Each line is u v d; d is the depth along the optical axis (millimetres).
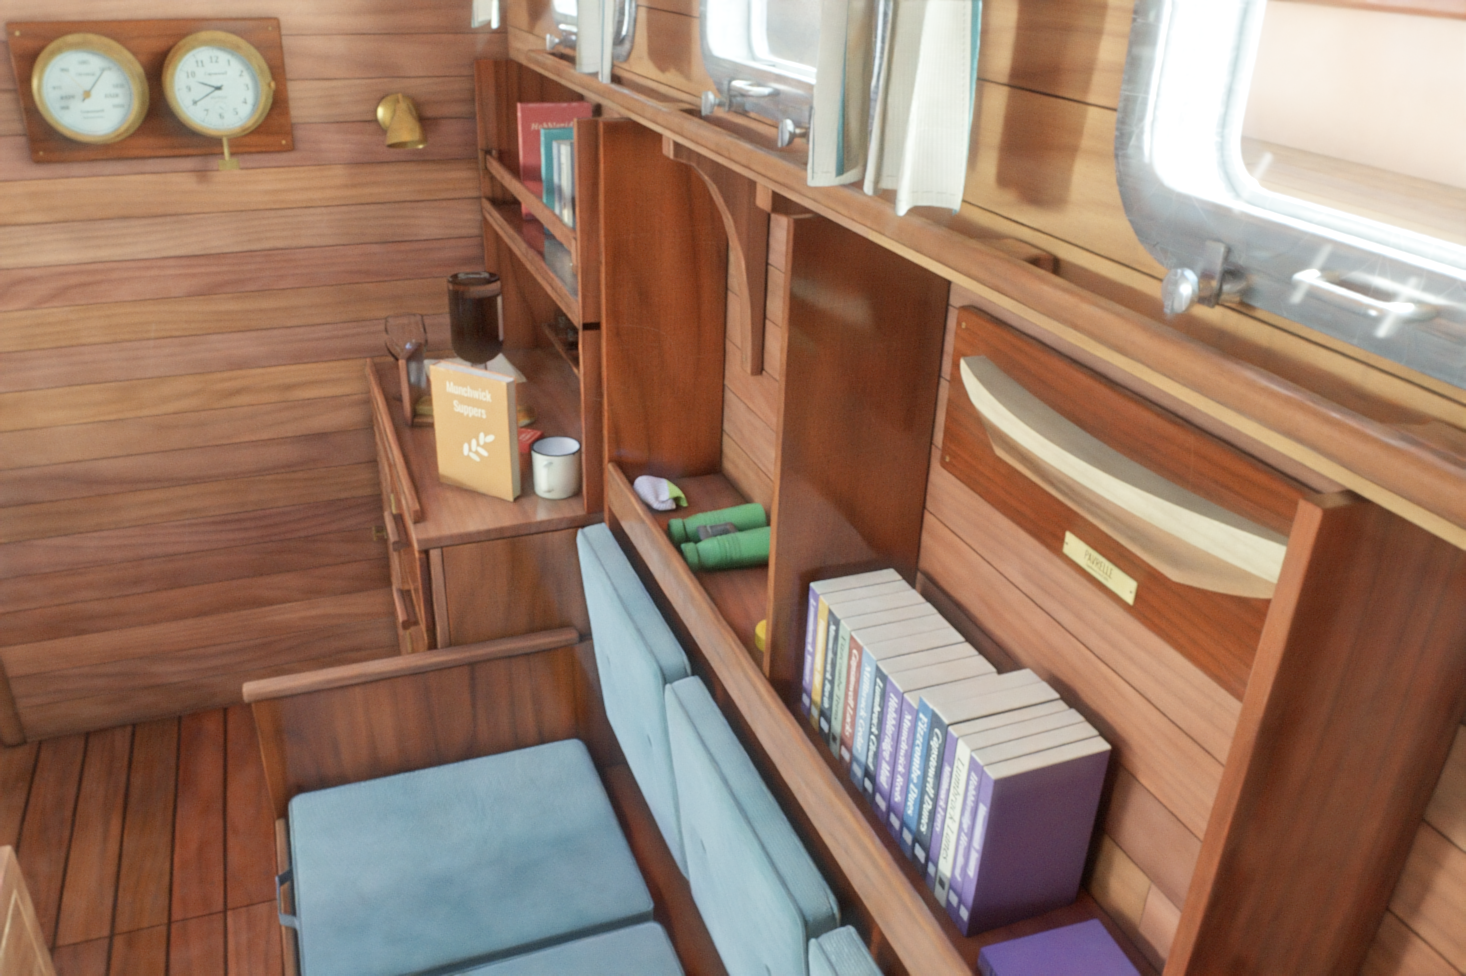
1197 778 988
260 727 1915
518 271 2675
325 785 2010
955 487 1304
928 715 1112
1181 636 958
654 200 1780
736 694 1466
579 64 1508
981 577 1277
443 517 1972
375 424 2601
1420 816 771
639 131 1725
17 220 2264
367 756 2017
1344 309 534
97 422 2486
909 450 1330
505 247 2639
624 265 1807
